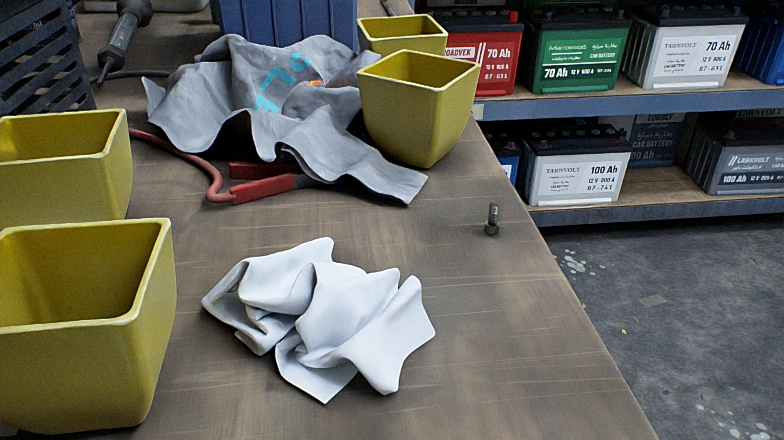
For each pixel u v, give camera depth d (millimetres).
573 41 1651
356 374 355
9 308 315
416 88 510
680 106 1761
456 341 379
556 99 1701
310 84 620
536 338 382
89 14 1028
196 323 391
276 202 519
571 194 1924
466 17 1656
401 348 362
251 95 605
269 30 731
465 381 351
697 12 1713
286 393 343
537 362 365
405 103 525
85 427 310
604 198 1946
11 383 274
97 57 772
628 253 1954
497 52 1639
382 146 571
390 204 517
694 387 1486
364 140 624
